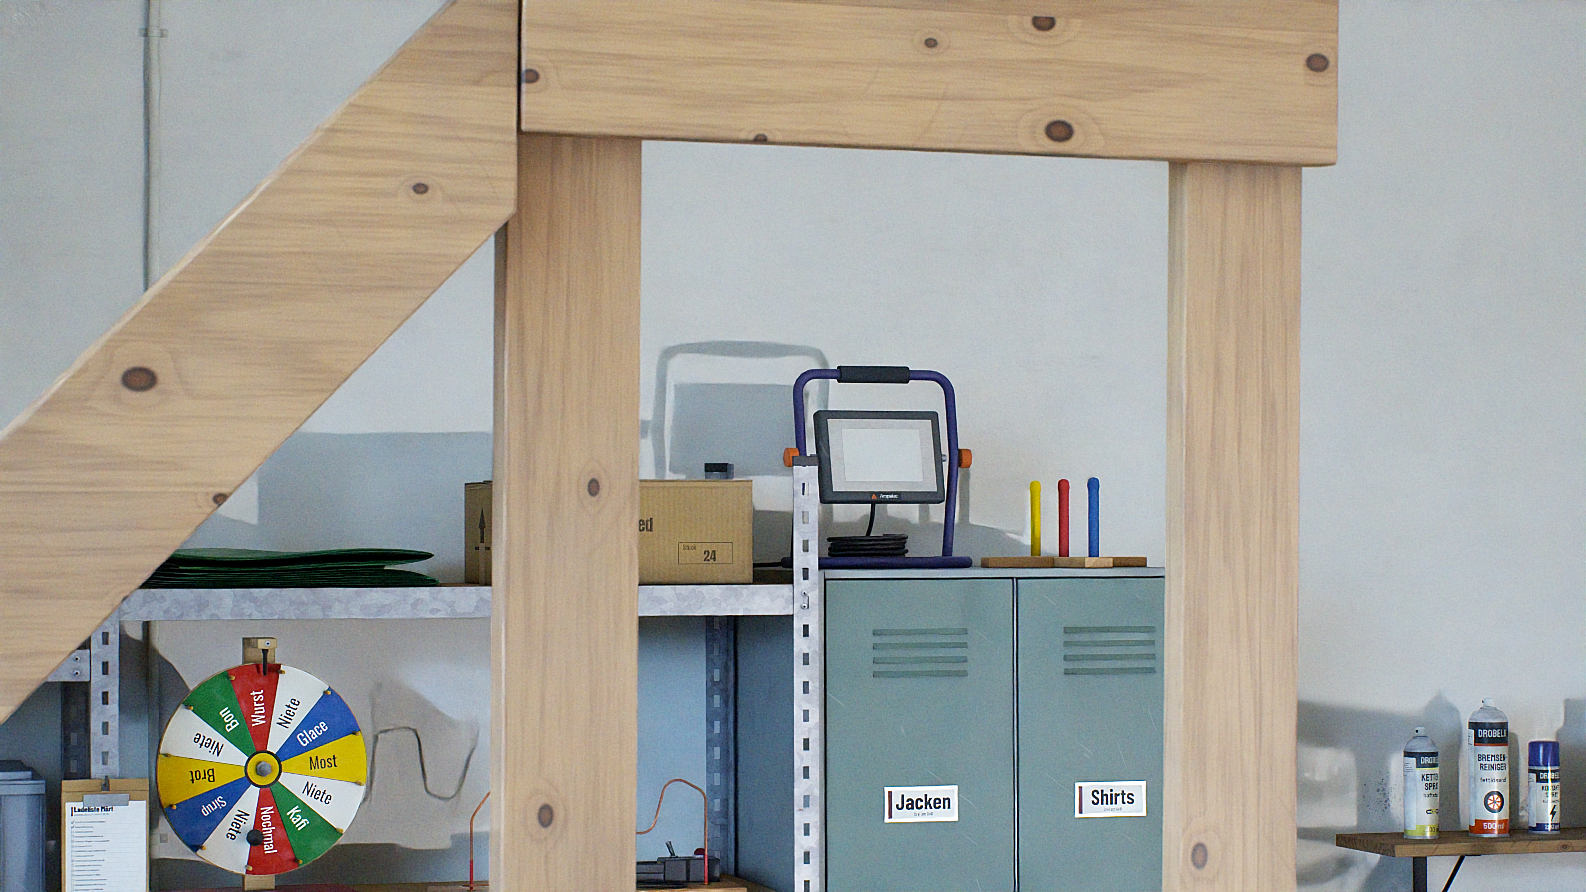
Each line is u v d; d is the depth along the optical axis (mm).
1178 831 2419
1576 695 5983
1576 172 6006
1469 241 5949
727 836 5526
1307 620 5851
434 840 5444
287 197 2156
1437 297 5930
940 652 5146
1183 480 2416
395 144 2181
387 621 5432
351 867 5408
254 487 5381
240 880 5362
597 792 2261
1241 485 2432
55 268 5308
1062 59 2349
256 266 2150
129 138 5342
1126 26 2366
